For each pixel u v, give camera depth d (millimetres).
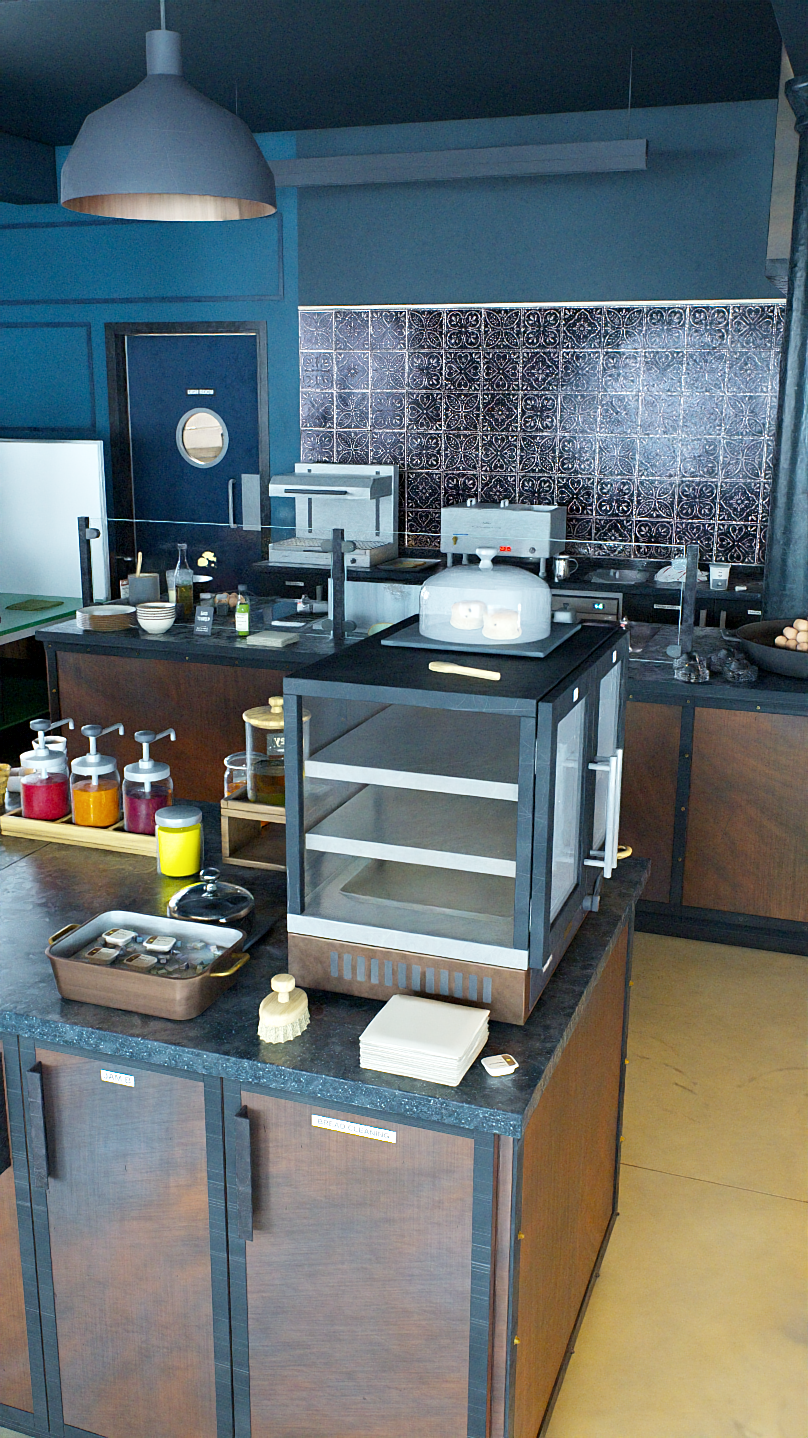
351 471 6949
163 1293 1993
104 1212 1994
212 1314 1968
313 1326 1904
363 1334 1875
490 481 6880
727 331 6287
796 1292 2658
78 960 1922
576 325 6527
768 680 4118
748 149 6055
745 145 6055
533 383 6671
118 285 7347
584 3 4491
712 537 6549
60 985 1953
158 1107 1905
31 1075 1931
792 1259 2759
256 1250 1907
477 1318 1795
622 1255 2768
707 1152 3142
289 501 7308
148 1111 1913
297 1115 1820
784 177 4605
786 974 4095
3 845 2612
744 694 4009
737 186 6110
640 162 5139
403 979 1914
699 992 3970
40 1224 2046
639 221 6299
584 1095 2232
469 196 6550
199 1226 1934
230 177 1925
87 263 7381
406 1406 1880
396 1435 1900
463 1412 1847
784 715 4008
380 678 1855
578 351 6556
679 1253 2775
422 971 1899
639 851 4283
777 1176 3048
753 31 4833
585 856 2060
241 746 4716
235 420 7388
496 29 4827
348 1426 1929
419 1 4480
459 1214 1766
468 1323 1805
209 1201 1912
